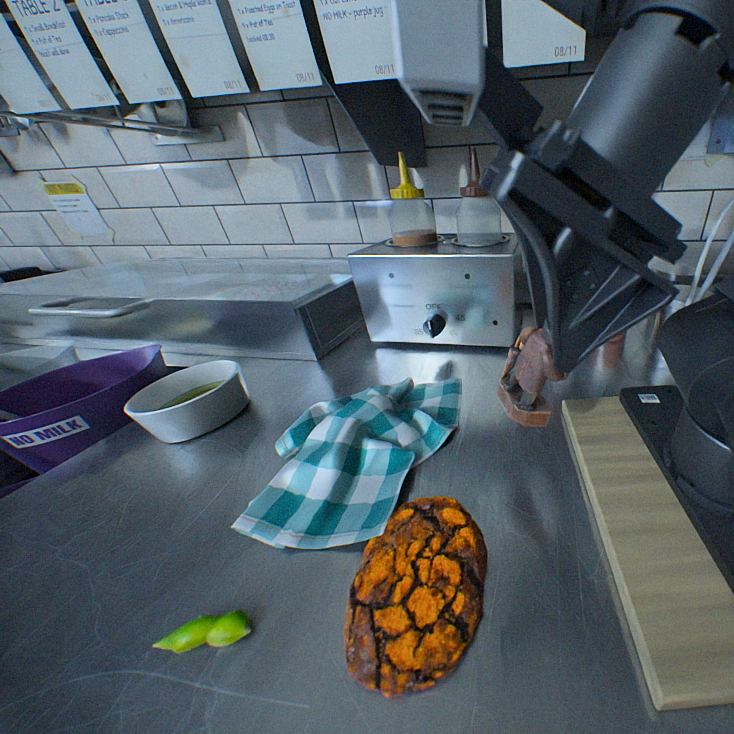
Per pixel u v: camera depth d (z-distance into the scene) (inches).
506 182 3.71
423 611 6.22
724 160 20.56
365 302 16.55
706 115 4.48
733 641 5.69
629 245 5.69
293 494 9.15
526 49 9.79
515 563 7.48
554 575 7.23
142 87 12.05
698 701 5.17
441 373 15.09
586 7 4.62
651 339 17.48
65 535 8.49
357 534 8.01
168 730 5.34
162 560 7.82
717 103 4.50
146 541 8.27
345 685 5.75
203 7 10.46
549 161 3.70
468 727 5.26
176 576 7.49
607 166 4.08
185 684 5.83
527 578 7.19
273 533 8.21
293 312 15.00
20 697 5.76
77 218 30.48
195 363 16.83
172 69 19.57
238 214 27.73
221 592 7.15
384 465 9.98
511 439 11.08
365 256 15.26
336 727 5.31
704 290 7.87
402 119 21.46
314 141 23.81
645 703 5.43
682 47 3.91
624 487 8.59
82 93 12.50
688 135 4.53
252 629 6.53
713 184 21.32
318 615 6.71
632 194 4.34
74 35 11.46
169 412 10.75
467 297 15.49
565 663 5.91
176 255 30.92
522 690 5.62
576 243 4.59
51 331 18.69
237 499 9.30
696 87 4.09
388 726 5.30
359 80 10.90
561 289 5.45
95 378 14.76
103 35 11.32
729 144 19.58
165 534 8.42
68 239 31.99
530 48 9.77
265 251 29.28
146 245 31.00
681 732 5.13
